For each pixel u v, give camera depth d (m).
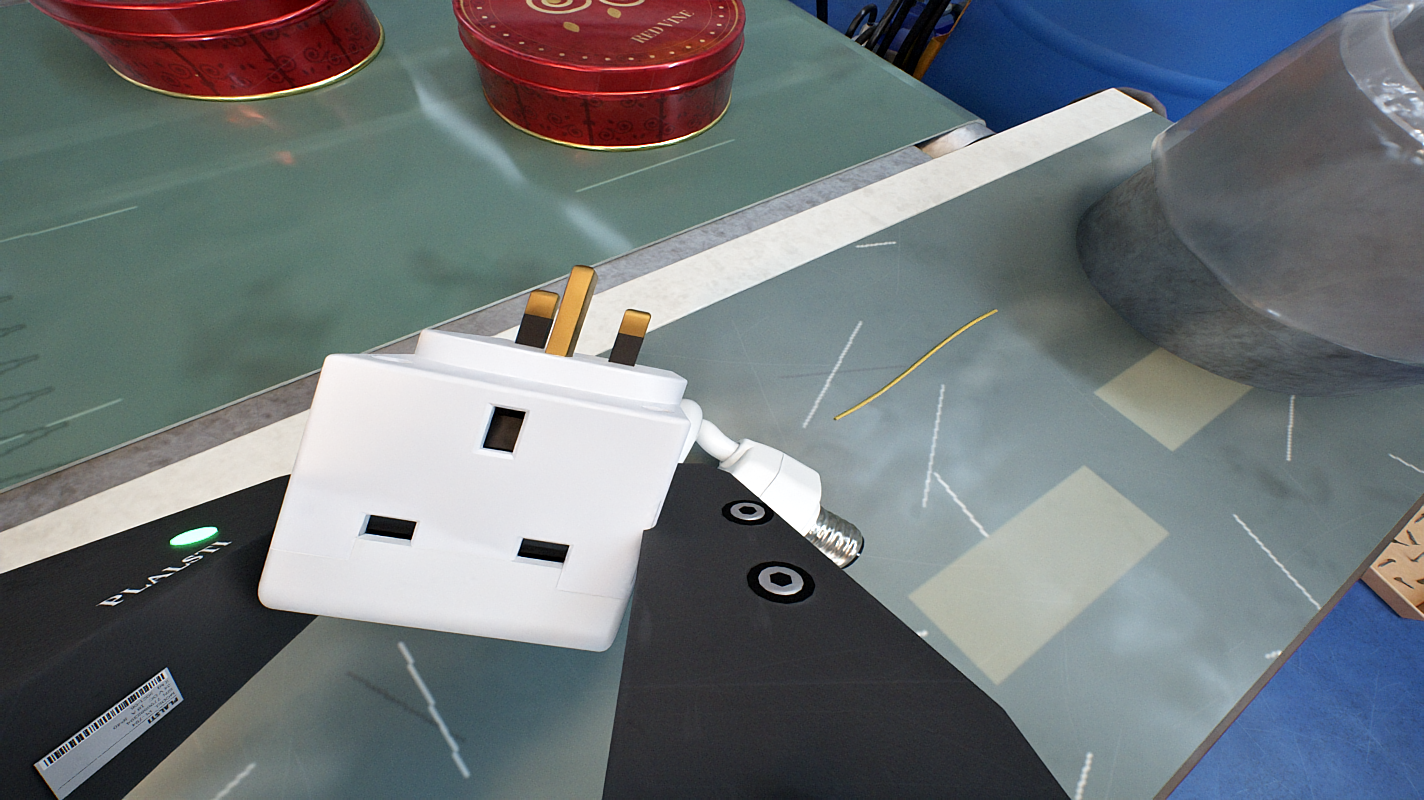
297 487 0.065
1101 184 0.315
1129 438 0.231
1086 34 0.573
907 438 0.222
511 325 0.243
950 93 0.751
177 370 0.216
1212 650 0.191
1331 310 0.198
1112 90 0.367
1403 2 0.195
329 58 0.300
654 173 0.296
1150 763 0.172
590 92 0.259
